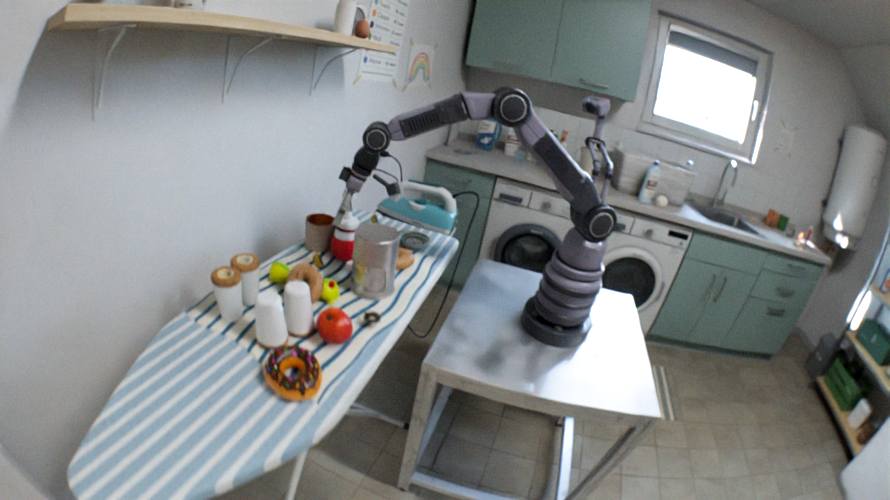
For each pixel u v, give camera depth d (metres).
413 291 0.804
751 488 0.771
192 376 0.409
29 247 0.281
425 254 0.984
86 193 0.409
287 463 0.941
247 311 0.601
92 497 0.121
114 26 0.328
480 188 2.091
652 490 0.938
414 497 0.933
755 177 2.006
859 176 1.344
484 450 1.193
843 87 1.549
